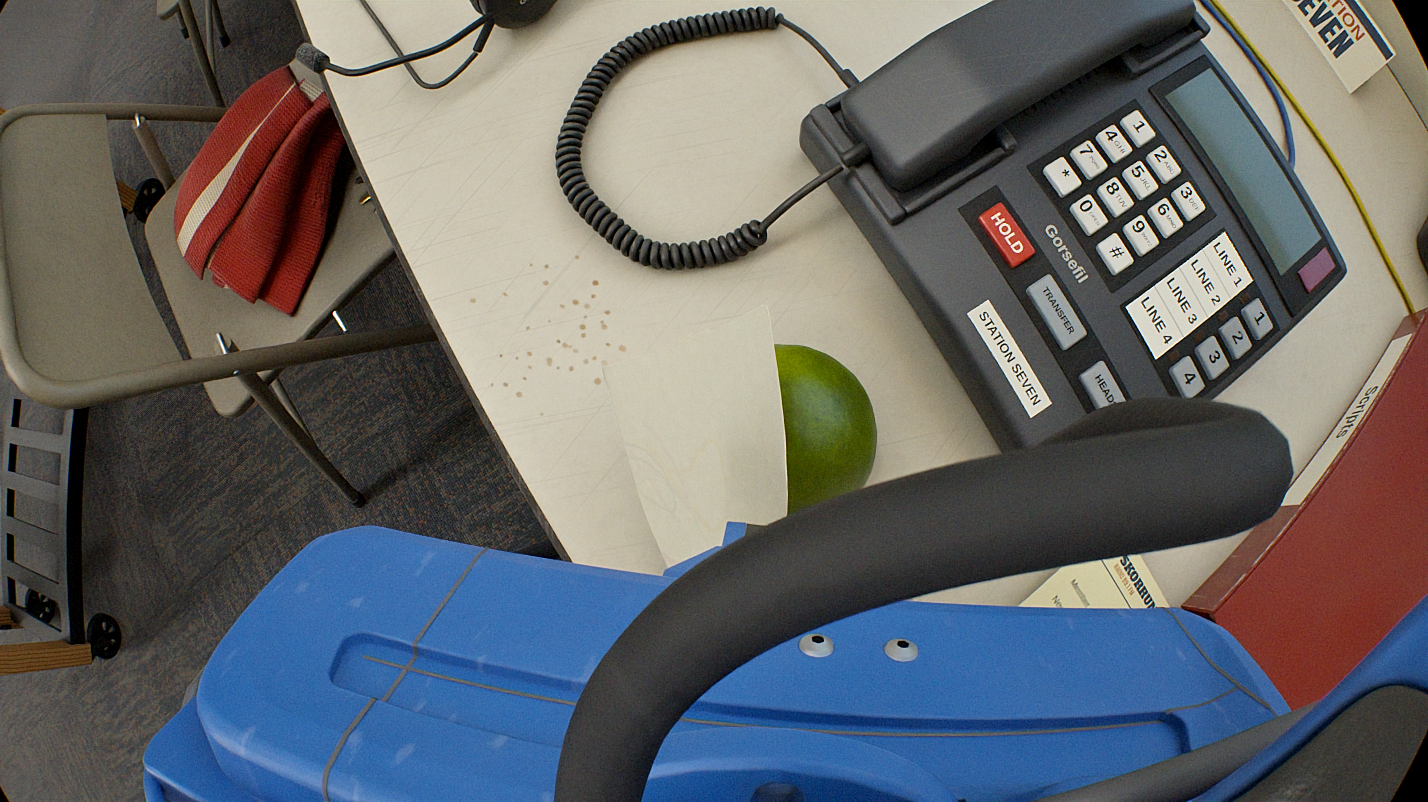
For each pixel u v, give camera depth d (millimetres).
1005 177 280
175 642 1062
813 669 112
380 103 355
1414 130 311
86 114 542
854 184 297
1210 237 255
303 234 666
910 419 309
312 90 632
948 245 285
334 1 374
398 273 1134
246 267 645
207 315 684
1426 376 259
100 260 495
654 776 76
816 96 336
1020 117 279
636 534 309
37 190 455
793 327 319
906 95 261
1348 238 304
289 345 603
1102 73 270
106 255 504
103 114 566
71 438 964
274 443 1105
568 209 335
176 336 1158
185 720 91
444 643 110
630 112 341
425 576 129
